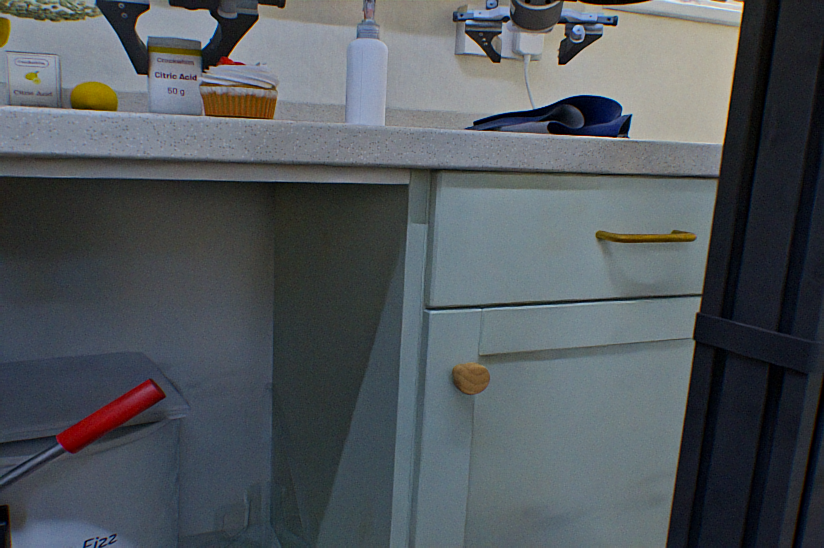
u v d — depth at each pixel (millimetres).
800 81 322
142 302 1128
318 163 617
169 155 569
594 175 740
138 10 636
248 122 587
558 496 821
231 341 1195
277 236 1166
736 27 1492
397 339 725
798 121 324
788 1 324
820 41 313
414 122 1251
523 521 809
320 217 948
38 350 1085
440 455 740
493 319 729
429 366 712
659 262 795
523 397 772
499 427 769
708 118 1513
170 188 1107
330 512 954
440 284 697
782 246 334
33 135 530
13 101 965
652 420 851
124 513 867
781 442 340
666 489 885
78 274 1084
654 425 854
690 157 766
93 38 1053
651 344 825
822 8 312
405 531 766
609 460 839
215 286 1165
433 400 722
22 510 796
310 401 1023
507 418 770
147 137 560
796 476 340
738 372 357
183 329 1161
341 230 872
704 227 809
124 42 656
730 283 366
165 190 1105
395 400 735
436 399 723
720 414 367
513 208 710
